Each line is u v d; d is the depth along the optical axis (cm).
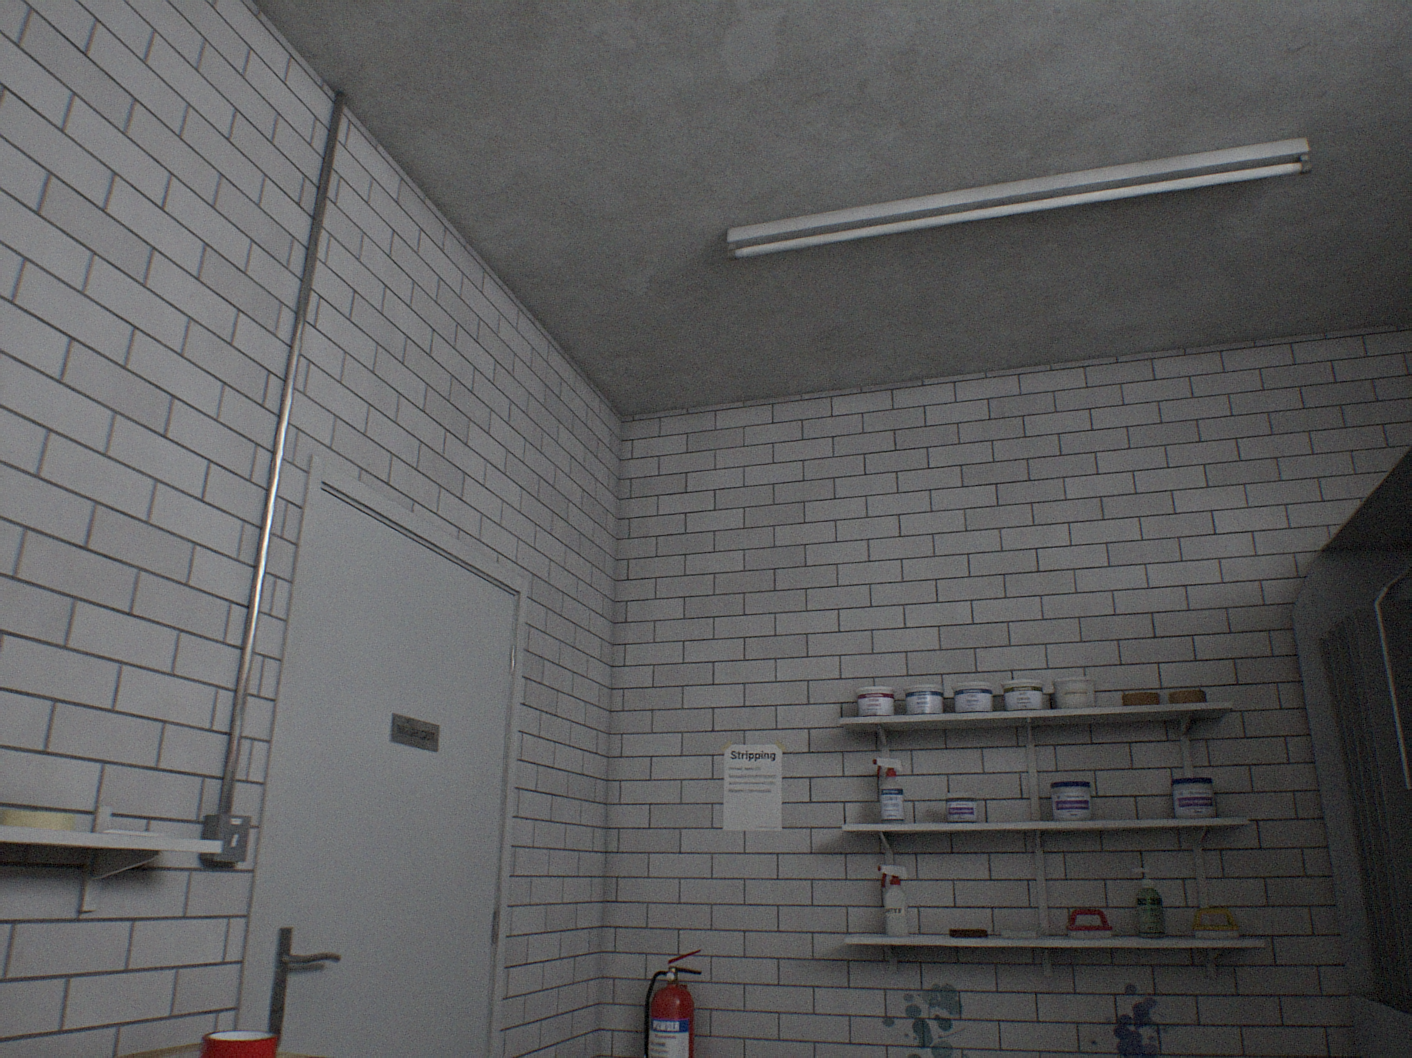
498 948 283.7
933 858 331.2
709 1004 337.3
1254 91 238.8
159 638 180.2
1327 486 330.5
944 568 360.8
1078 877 316.5
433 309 282.7
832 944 332.0
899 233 298.0
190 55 198.2
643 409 414.0
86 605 165.8
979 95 243.6
